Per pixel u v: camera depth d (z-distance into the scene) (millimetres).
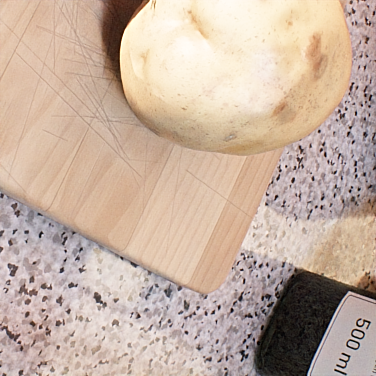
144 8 293
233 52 273
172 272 362
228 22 271
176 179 352
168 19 284
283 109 281
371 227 498
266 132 284
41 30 297
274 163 391
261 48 271
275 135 288
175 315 401
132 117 331
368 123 475
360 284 502
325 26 281
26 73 296
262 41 271
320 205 459
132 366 389
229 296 424
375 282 513
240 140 285
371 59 466
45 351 354
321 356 418
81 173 320
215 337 424
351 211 480
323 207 462
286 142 297
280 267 447
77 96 312
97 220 329
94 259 362
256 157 382
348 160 469
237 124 280
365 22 456
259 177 386
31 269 342
